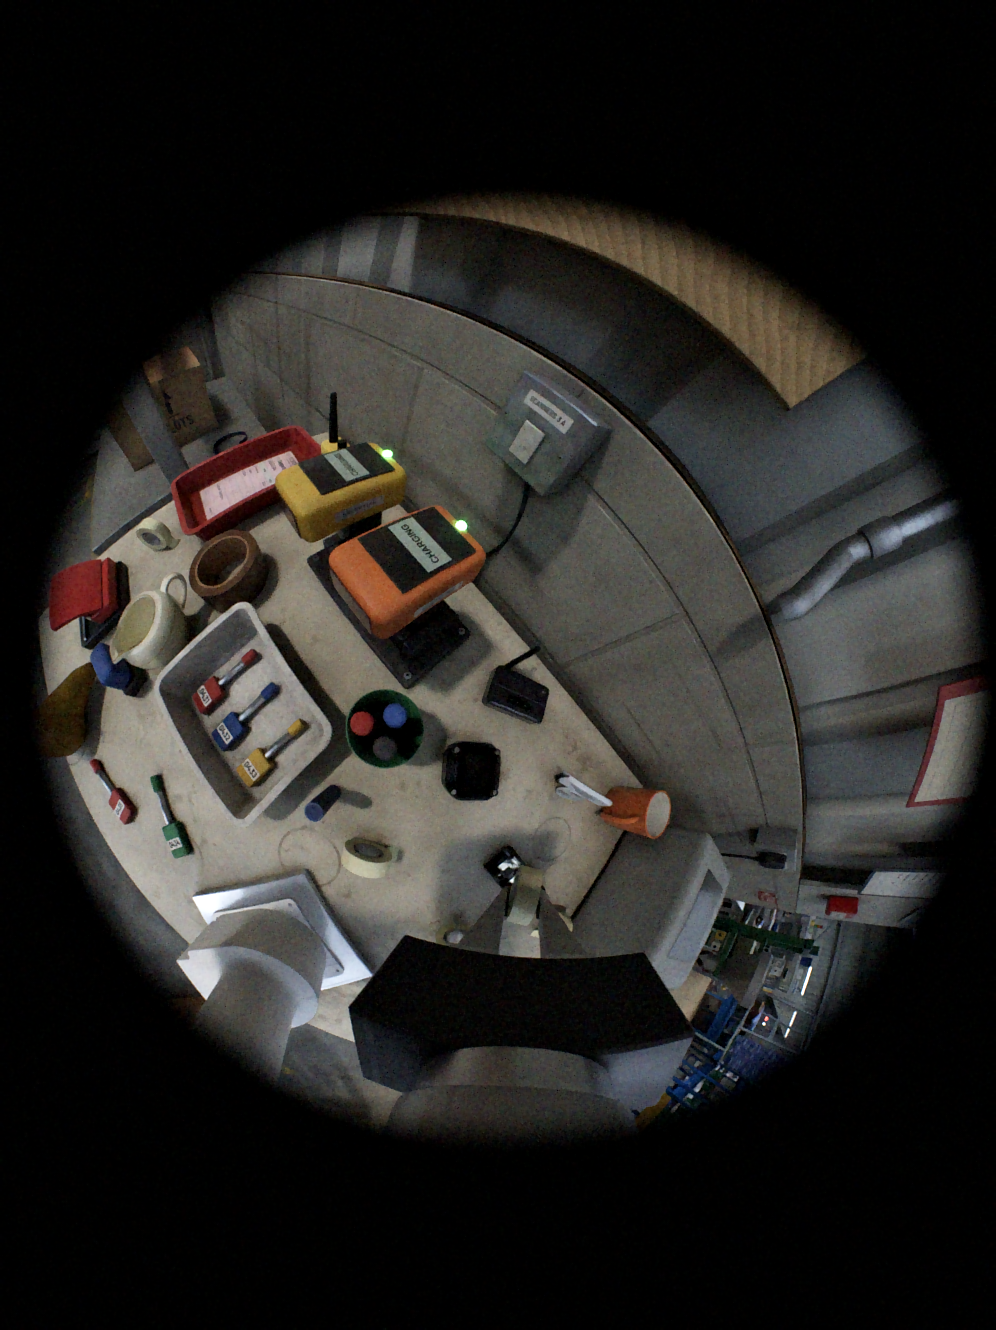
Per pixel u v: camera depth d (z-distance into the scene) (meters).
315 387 0.252
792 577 0.163
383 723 0.272
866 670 0.116
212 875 0.115
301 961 0.098
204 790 0.145
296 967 0.088
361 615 0.148
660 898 0.234
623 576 0.242
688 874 0.236
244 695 0.197
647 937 0.195
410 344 0.145
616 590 0.258
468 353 0.140
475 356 0.141
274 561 0.242
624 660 0.315
